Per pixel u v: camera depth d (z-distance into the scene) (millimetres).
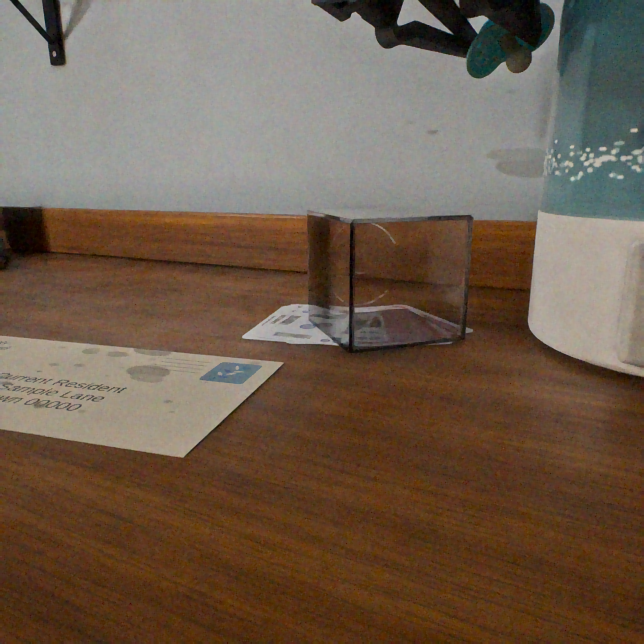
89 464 192
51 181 747
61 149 723
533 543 149
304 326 360
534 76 453
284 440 208
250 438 210
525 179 475
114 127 672
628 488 175
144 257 654
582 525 157
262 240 572
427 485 178
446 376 272
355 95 525
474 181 495
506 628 122
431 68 488
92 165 705
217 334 348
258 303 431
